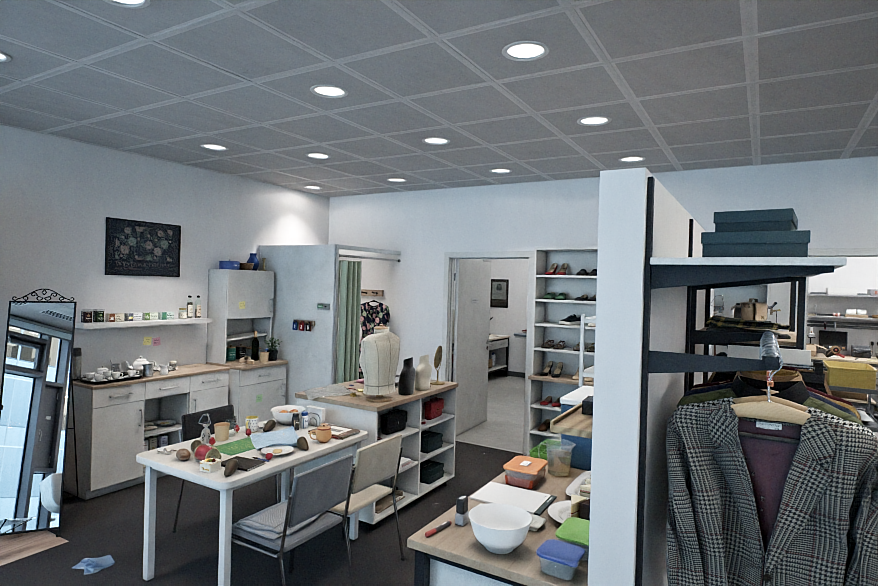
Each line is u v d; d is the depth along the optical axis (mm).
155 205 5134
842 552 1302
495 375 10841
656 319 1688
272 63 2791
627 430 1488
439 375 6308
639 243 1476
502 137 4054
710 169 4894
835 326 8091
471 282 6647
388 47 2557
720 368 1408
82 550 3526
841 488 1302
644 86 2956
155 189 5130
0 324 4116
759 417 1418
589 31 2341
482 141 4182
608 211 1518
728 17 2189
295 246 5906
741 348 2199
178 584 3168
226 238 5821
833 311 8172
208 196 5619
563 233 5575
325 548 3642
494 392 9115
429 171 5354
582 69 2749
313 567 3397
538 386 5559
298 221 6711
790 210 1380
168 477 4848
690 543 1465
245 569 3351
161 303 5213
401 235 6593
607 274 1518
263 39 2512
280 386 5825
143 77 3033
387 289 6692
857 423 1461
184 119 3818
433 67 2779
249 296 5714
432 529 1916
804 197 4536
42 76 3053
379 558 3530
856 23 2208
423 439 4582
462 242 6168
